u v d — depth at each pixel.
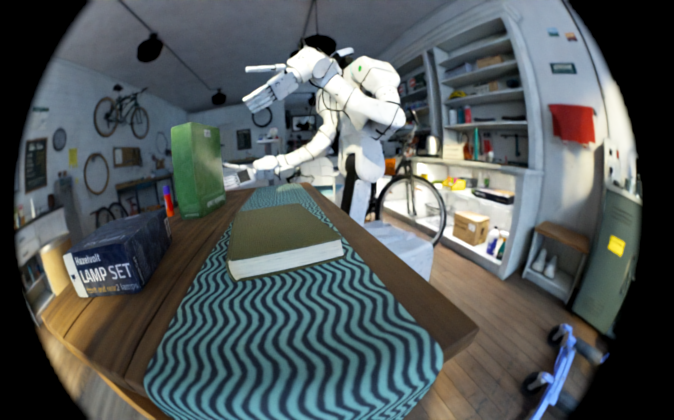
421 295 0.167
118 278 0.136
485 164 1.140
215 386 0.078
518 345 0.506
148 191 3.225
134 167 2.666
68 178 0.790
